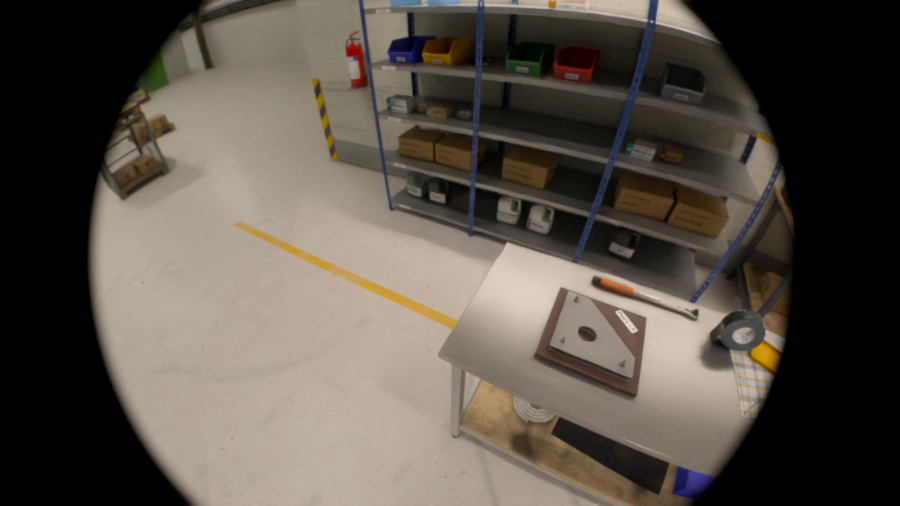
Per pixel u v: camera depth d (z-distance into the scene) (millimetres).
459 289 2282
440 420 1605
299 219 2994
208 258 2600
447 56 1917
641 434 721
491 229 2614
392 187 3403
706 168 1700
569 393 817
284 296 2264
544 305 1043
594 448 1269
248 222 2987
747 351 860
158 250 2706
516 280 1130
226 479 1350
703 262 2377
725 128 1751
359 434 1553
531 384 841
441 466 1437
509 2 1958
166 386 1707
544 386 835
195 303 2216
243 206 3214
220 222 3008
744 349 843
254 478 1370
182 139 5047
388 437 1543
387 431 1565
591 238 2500
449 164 2549
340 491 1350
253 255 2615
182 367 1813
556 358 878
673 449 683
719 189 1529
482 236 2736
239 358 1878
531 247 2476
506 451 1310
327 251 2631
